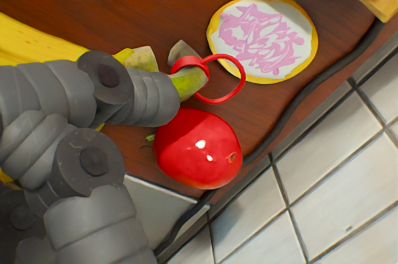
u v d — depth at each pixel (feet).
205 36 0.832
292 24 0.807
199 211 1.212
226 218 1.230
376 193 0.829
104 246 0.237
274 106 0.976
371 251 0.784
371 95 0.949
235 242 1.146
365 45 0.866
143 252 0.254
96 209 0.244
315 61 0.903
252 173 1.215
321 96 0.971
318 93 0.964
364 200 0.846
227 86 0.921
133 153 1.026
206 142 0.804
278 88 0.941
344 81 1.046
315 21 0.838
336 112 1.023
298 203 1.002
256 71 0.871
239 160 0.845
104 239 0.239
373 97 0.942
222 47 0.824
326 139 1.013
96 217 0.242
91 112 0.294
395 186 0.799
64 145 0.252
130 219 0.261
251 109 0.974
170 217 1.215
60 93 0.269
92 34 0.802
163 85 0.360
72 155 0.252
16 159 0.242
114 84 0.311
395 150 0.833
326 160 0.983
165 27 0.809
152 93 0.345
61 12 0.766
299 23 0.807
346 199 0.885
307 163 1.035
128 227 0.253
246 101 0.956
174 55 0.804
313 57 0.870
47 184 0.251
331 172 0.954
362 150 0.904
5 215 0.322
